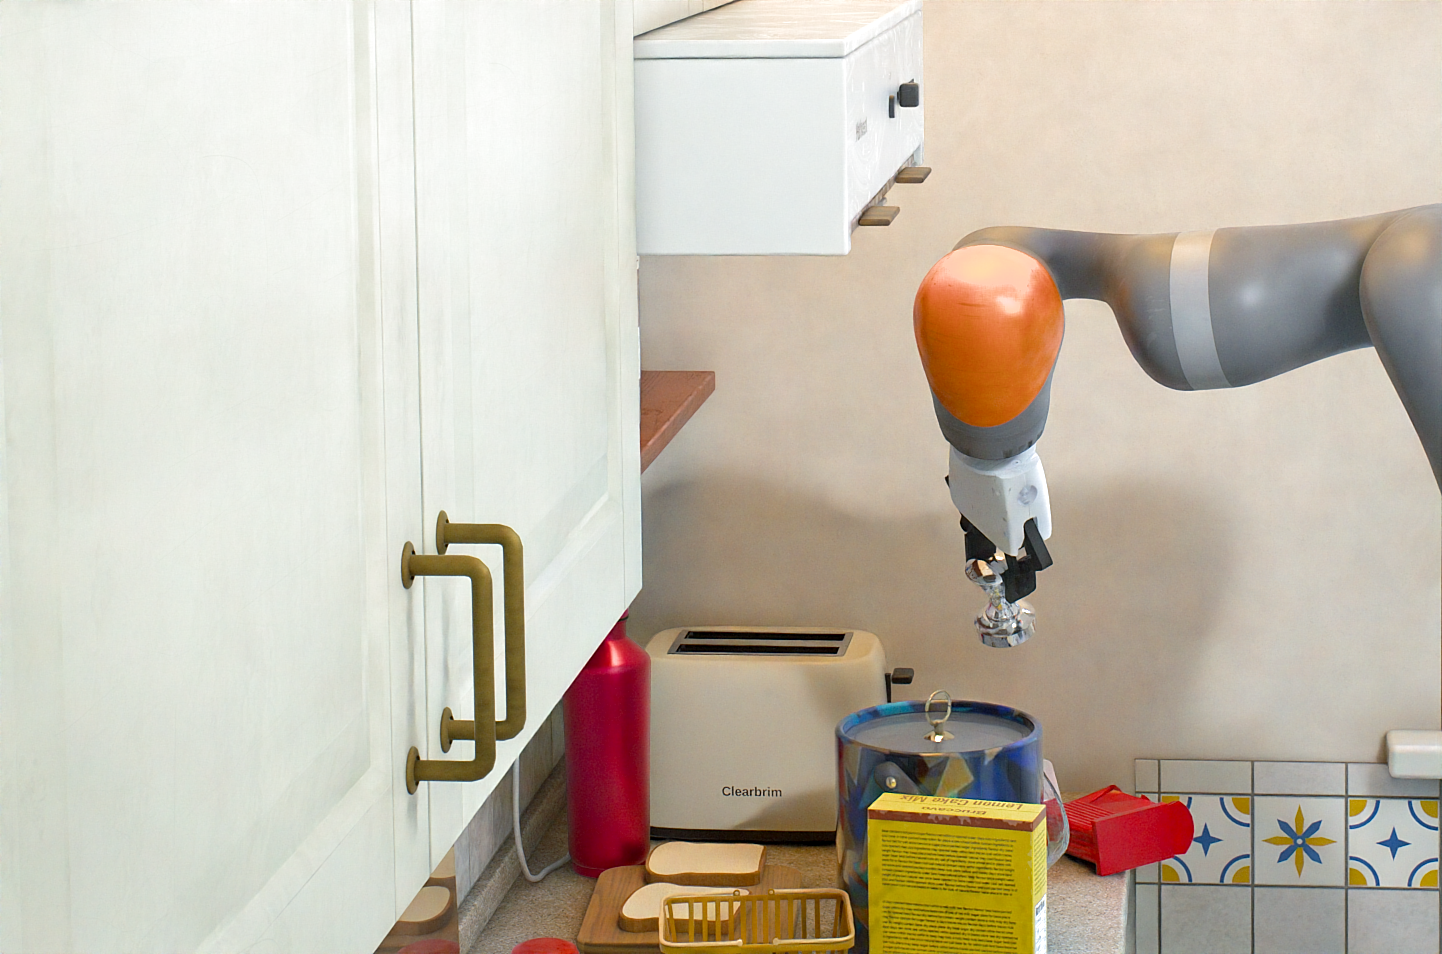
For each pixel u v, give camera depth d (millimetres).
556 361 1873
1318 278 2764
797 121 2120
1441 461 2702
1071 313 3520
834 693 3360
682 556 3583
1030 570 2983
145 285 1143
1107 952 3044
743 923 2968
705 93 2125
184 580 1186
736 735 3369
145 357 1142
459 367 1641
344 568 1407
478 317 1670
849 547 3564
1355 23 3465
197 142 1202
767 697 3364
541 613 1823
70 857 1065
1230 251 2759
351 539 1419
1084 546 3539
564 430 1896
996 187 3516
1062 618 3548
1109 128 3499
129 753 1124
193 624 1196
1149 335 2762
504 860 3225
